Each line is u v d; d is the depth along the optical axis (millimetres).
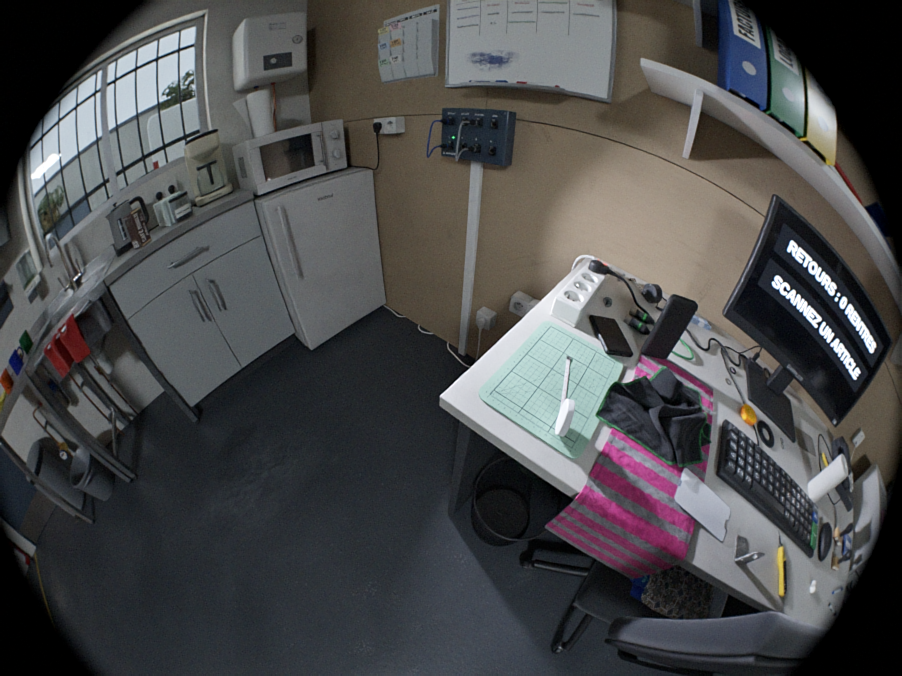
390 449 1151
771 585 138
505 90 614
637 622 234
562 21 338
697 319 568
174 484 915
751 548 206
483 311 1223
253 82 708
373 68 781
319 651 587
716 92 166
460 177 934
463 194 974
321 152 1014
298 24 563
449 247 1181
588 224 743
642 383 398
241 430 1162
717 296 557
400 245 1379
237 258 1010
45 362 327
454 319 1432
